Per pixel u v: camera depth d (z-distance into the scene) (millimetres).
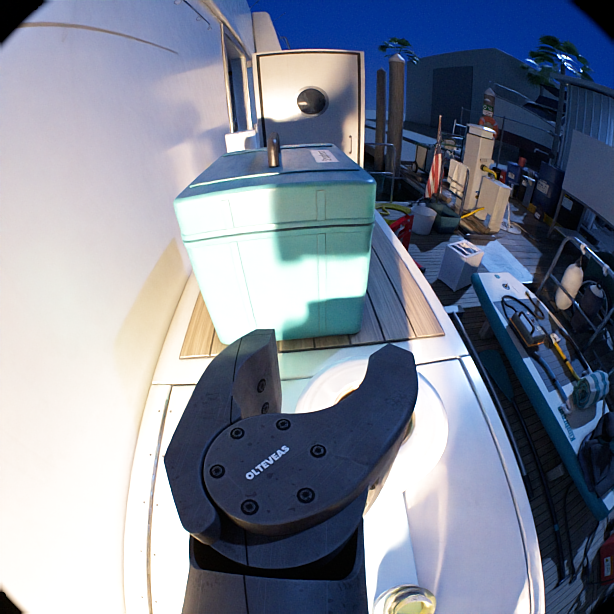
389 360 128
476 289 1631
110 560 167
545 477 832
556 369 1049
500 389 1282
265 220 306
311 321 430
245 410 125
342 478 70
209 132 762
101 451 244
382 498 218
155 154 424
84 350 252
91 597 95
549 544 567
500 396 1260
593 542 406
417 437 224
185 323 507
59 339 209
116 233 328
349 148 1882
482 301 1536
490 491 252
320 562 61
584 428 766
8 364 129
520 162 3712
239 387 117
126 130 306
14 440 115
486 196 2650
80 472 194
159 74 355
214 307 392
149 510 250
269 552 58
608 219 1539
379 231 739
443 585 172
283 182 284
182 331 491
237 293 378
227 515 62
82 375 242
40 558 71
